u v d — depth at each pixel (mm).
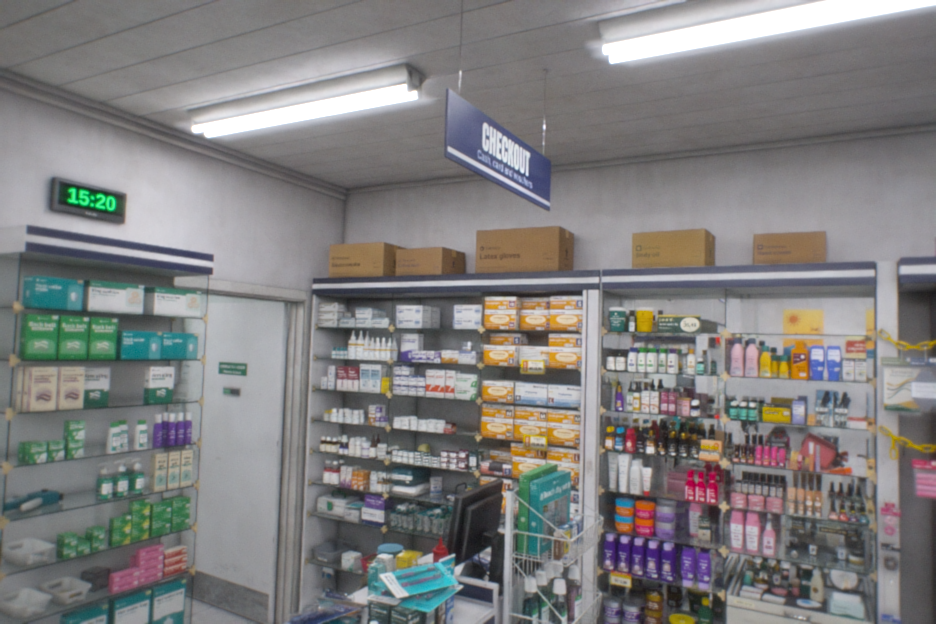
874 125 3041
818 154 3230
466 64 2513
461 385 3748
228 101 2970
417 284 3882
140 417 3187
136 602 2899
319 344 4302
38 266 2793
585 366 3370
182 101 2996
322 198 4424
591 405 3327
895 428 2720
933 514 2882
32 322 2533
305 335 4262
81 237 2652
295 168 4099
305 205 4279
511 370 3923
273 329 4326
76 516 2926
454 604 2088
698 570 3084
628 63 2463
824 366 2895
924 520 2927
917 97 2704
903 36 2194
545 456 3532
